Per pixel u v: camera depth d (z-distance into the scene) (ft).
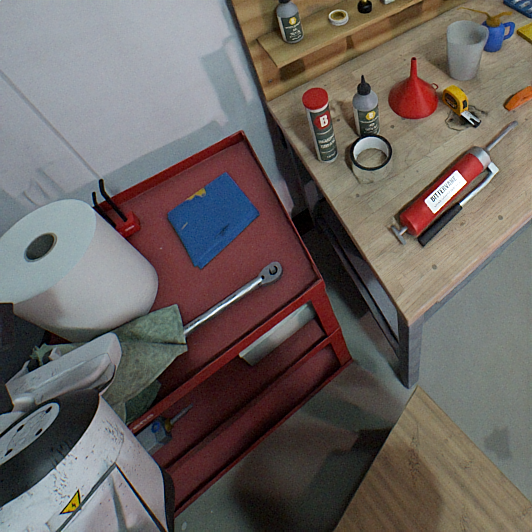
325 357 4.231
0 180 3.013
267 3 3.353
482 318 4.842
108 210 3.314
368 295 4.601
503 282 5.130
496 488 2.183
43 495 1.078
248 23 3.344
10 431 1.214
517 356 4.540
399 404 4.283
